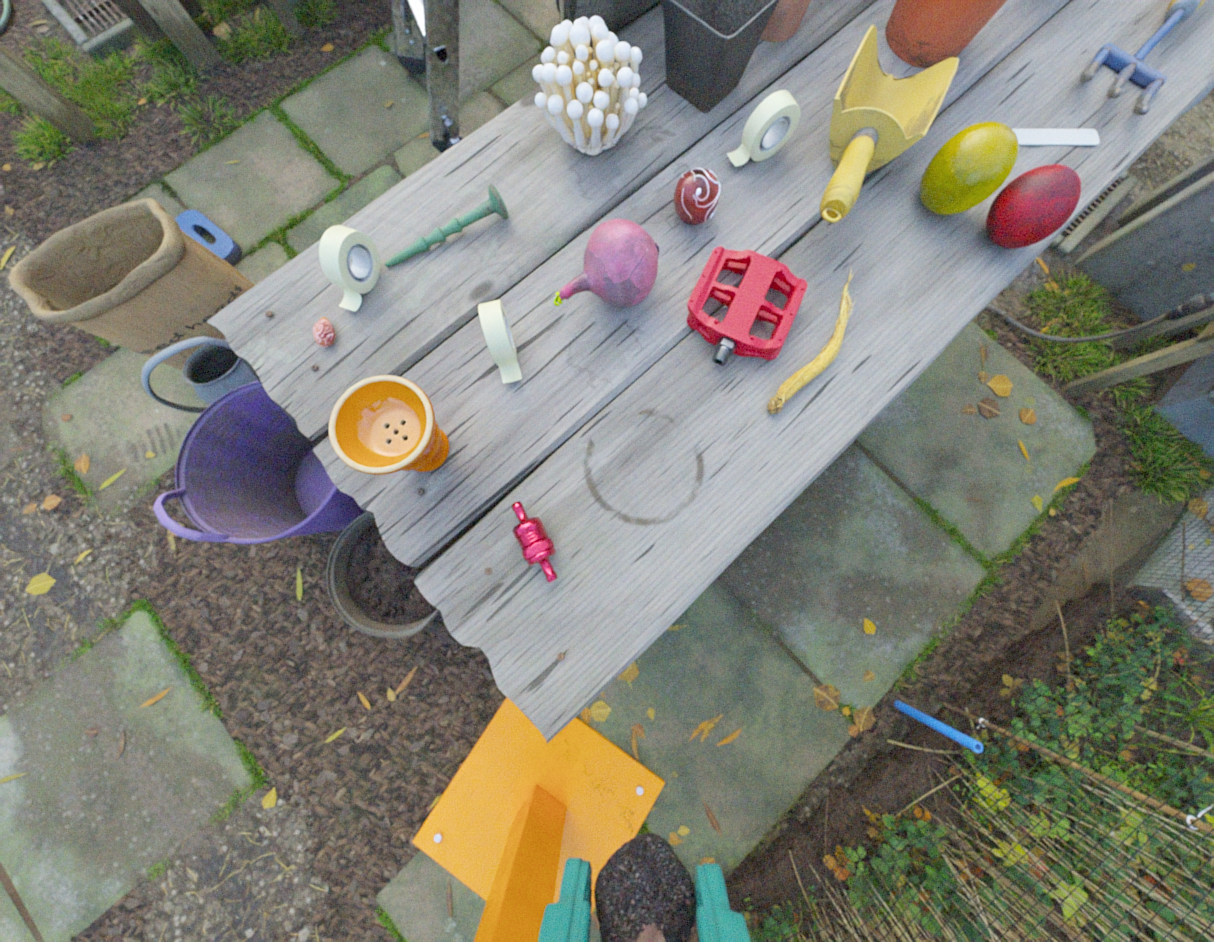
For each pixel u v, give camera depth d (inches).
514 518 14.49
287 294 15.97
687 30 15.34
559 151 17.33
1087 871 37.66
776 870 38.51
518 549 14.25
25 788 41.02
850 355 15.78
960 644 44.71
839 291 16.27
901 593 45.52
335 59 58.16
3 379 48.80
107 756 41.61
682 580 14.16
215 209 53.37
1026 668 42.02
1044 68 18.48
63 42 58.12
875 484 47.77
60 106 51.62
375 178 54.54
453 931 39.24
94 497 46.34
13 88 48.45
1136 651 39.18
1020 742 35.34
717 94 17.14
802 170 17.29
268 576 45.11
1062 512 47.52
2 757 41.50
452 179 17.00
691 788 41.73
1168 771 38.32
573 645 13.77
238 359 40.72
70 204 53.34
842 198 14.17
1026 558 46.50
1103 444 49.10
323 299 15.98
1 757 41.50
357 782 41.54
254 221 53.12
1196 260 45.62
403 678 43.38
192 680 43.00
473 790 40.99
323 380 15.40
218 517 36.50
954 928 35.84
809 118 17.76
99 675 42.98
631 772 41.47
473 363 15.55
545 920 5.60
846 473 47.97
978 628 45.04
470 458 14.84
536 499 14.61
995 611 45.39
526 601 14.01
